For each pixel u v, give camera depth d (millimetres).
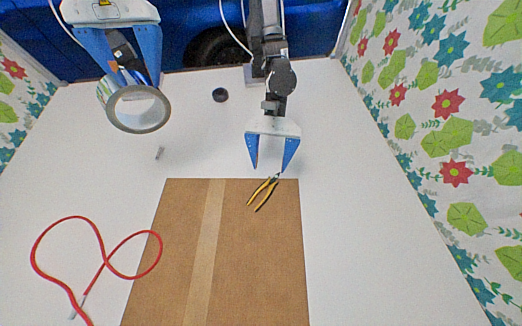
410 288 389
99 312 379
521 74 277
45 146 598
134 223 468
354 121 625
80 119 655
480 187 347
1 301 392
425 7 406
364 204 481
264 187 499
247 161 554
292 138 446
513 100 289
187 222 464
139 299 386
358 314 369
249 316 369
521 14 269
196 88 727
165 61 1231
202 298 385
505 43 290
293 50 1265
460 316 365
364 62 637
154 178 532
